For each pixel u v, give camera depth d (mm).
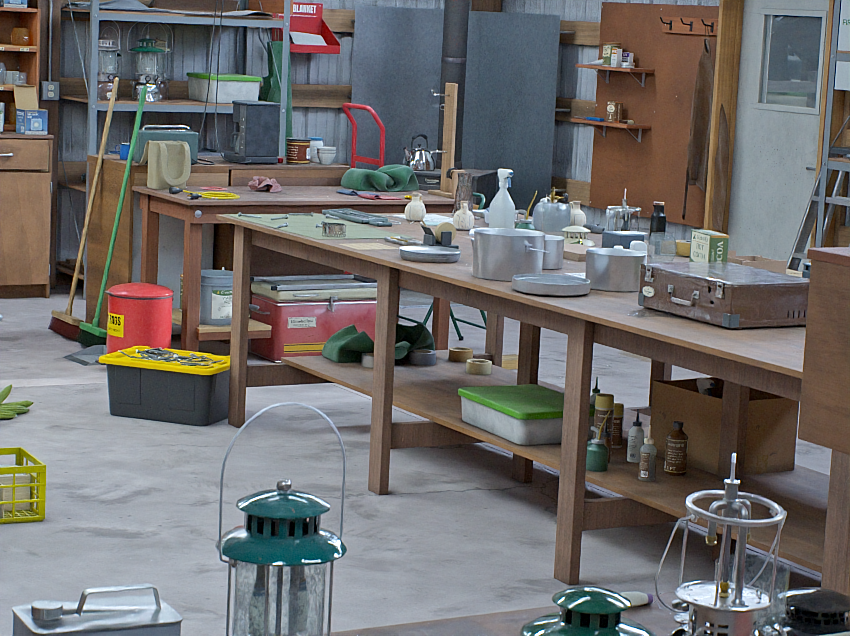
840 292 3564
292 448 8094
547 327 6467
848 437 3559
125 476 7490
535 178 12757
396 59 12988
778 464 6837
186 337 9653
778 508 2787
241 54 12619
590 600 3075
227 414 8599
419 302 12192
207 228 10465
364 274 7508
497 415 7178
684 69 11622
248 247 8330
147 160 10169
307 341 10015
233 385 8440
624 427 7458
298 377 8562
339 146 13095
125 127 12364
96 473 7515
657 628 3184
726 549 2797
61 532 6675
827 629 3158
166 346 9568
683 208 11459
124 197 10073
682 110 11650
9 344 10141
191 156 10256
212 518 6946
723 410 6635
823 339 3606
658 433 6992
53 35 11874
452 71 12630
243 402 8426
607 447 6837
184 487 7365
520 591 6251
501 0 13382
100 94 11687
